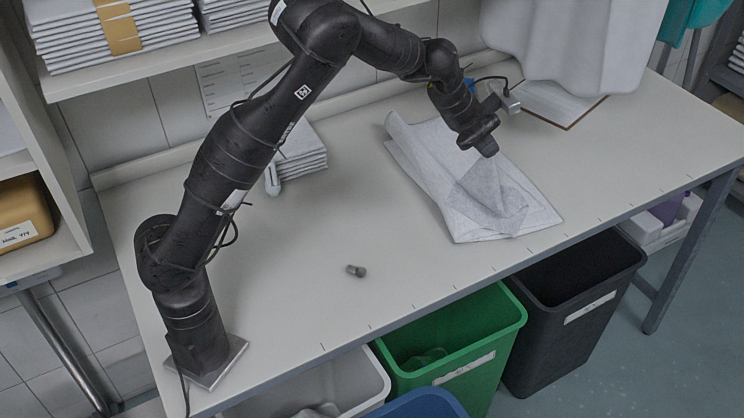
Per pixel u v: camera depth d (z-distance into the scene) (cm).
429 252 132.5
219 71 147.0
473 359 161.3
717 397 203.5
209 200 83.6
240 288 126.0
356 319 120.0
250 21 114.1
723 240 254.9
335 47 74.3
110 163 148.2
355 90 170.0
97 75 102.4
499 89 117.2
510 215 136.4
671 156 154.9
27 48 123.1
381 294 124.4
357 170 152.7
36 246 116.6
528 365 186.7
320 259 131.5
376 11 120.2
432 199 144.6
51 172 103.1
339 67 78.3
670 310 229.5
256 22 115.2
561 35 151.1
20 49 122.5
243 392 109.2
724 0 133.5
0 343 165.2
